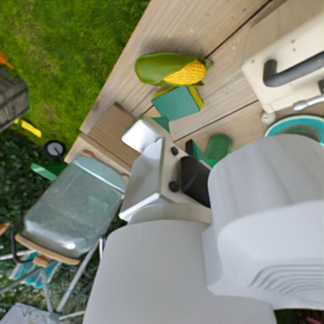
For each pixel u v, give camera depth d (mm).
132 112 501
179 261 54
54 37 1313
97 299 57
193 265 53
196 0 254
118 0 964
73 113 2063
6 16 1300
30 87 1947
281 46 160
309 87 178
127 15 1002
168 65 294
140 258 57
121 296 51
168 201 80
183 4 263
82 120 2109
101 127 440
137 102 462
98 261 3766
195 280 50
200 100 377
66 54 1405
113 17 1039
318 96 161
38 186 3458
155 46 328
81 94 1735
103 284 59
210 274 51
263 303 55
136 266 55
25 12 1244
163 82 317
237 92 338
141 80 336
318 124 321
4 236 2933
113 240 70
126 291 51
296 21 159
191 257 55
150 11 286
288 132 341
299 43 153
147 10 287
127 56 367
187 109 377
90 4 1036
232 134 426
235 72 311
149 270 53
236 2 240
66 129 2484
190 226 62
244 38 268
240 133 414
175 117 407
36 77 1793
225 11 251
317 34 145
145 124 112
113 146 447
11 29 1369
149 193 83
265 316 52
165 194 80
